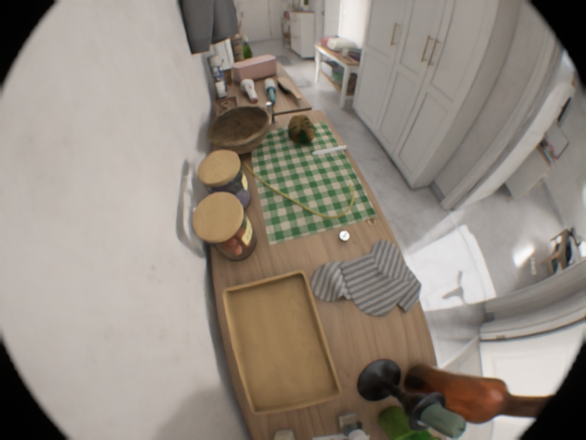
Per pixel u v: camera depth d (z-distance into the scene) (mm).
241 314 334
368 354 289
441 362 767
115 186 158
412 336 295
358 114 1924
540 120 363
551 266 705
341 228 423
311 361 287
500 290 915
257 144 520
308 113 648
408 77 980
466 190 1073
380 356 284
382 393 231
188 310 258
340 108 2008
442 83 740
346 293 348
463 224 1251
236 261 393
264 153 546
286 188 480
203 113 585
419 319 311
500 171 856
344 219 433
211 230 287
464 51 474
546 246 962
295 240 413
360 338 307
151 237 218
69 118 78
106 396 51
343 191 471
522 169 1013
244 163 524
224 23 438
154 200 243
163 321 186
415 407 113
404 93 1099
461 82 607
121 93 158
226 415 200
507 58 319
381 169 1546
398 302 332
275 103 694
